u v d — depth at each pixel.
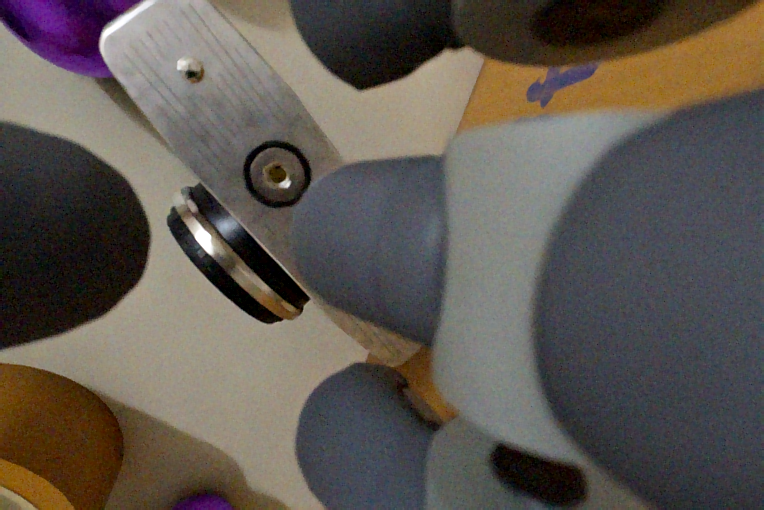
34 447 0.123
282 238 0.096
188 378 0.175
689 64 0.093
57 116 0.132
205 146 0.084
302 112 0.090
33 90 0.128
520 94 0.151
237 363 0.183
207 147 0.084
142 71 0.076
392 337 0.118
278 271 0.100
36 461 0.121
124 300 0.156
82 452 0.139
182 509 0.173
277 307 0.104
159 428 0.177
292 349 0.192
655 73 0.101
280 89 0.087
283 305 0.105
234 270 0.094
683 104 0.092
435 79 0.183
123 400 0.167
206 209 0.097
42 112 0.130
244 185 0.090
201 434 0.186
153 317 0.162
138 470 0.178
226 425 0.189
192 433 0.184
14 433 0.122
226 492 0.200
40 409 0.135
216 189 0.087
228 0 0.142
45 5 0.095
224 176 0.087
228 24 0.080
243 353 0.183
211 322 0.173
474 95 0.185
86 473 0.137
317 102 0.165
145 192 0.149
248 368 0.186
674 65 0.096
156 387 0.171
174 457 0.183
